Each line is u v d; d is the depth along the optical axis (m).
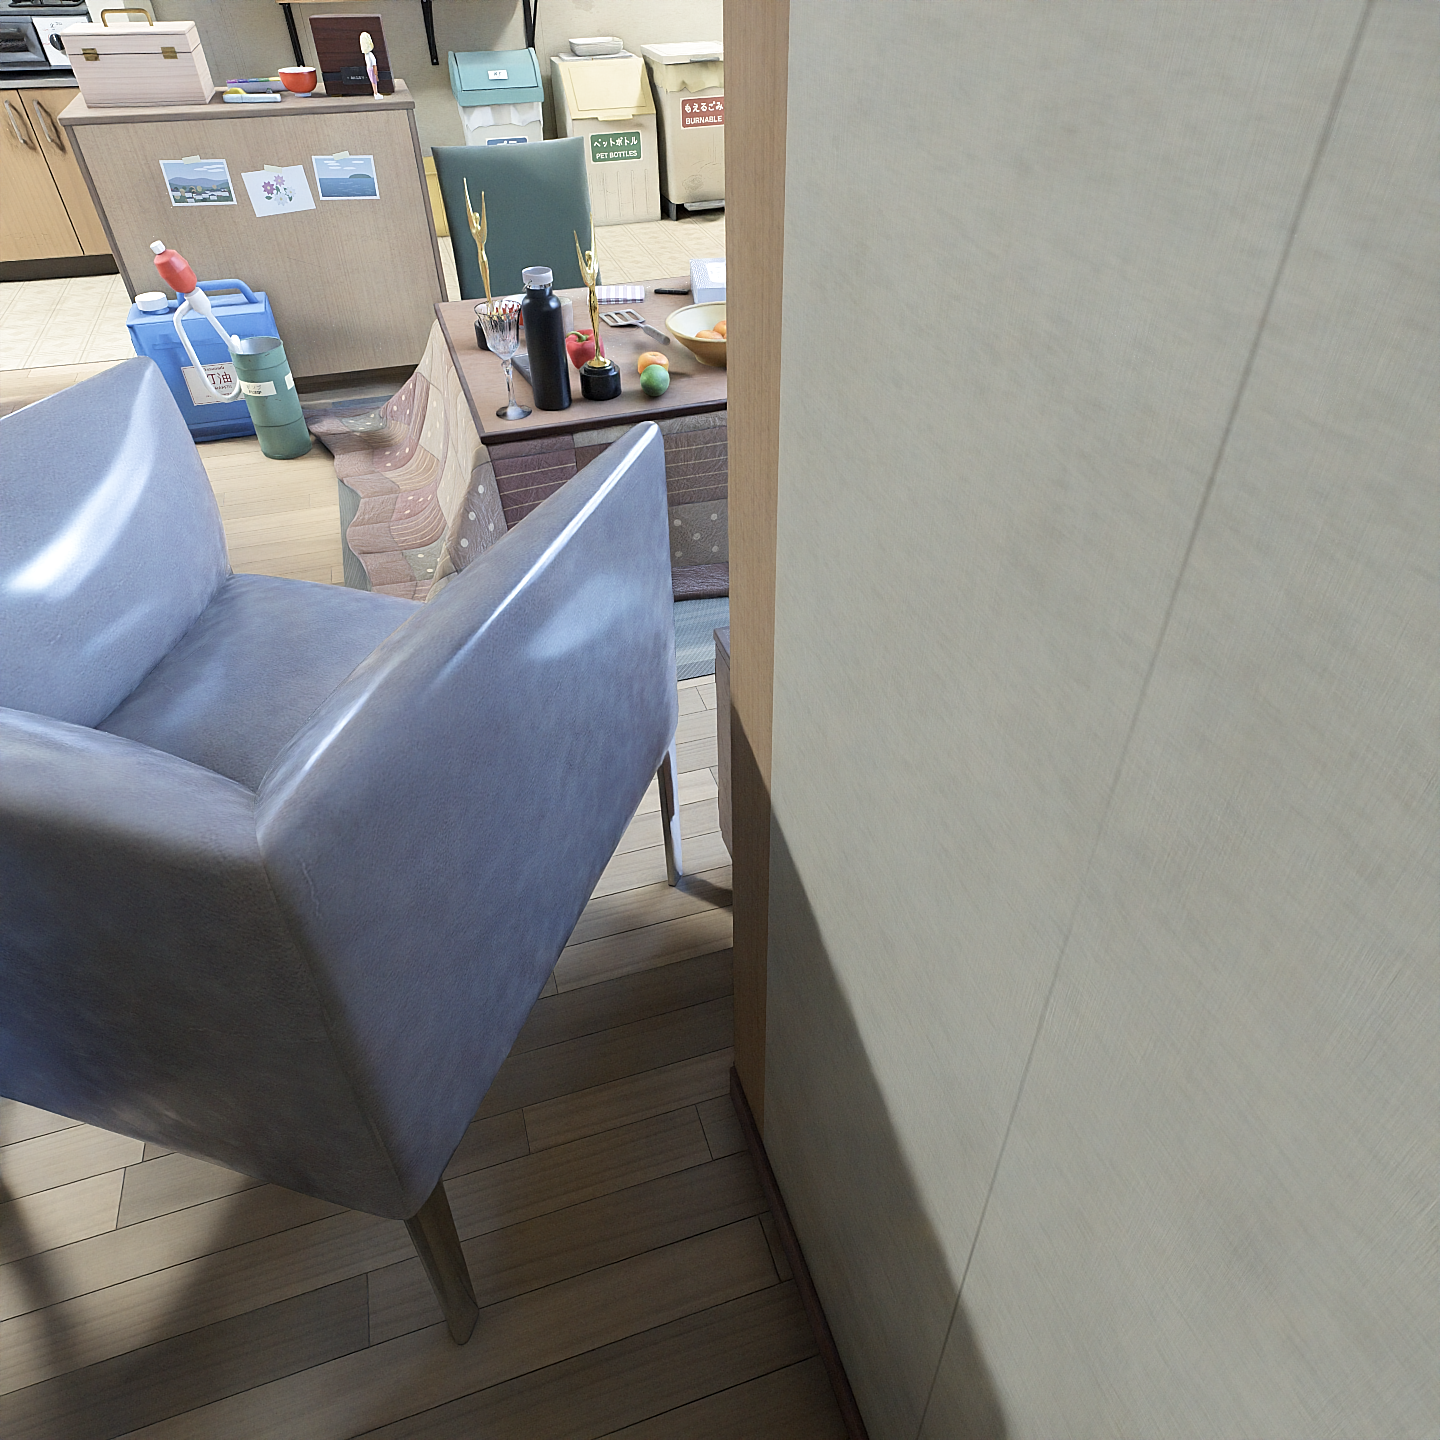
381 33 2.618
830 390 0.538
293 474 2.637
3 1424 1.033
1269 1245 0.338
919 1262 0.699
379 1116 0.771
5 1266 1.146
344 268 2.825
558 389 1.955
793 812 0.769
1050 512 0.369
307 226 2.741
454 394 2.151
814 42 0.476
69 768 0.687
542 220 3.119
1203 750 0.317
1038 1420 0.556
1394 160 0.223
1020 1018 0.475
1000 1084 0.511
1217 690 0.305
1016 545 0.395
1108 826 0.374
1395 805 0.255
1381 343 0.234
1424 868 0.251
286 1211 1.182
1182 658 0.317
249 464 2.683
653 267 3.974
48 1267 1.144
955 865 0.509
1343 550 0.254
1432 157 0.216
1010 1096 0.503
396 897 0.732
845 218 0.481
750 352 0.649
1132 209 0.300
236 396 2.646
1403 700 0.247
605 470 1.011
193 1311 1.105
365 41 2.579
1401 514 0.237
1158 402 0.305
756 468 0.685
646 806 1.679
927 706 0.502
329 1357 1.067
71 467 1.113
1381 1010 0.273
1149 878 0.357
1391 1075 0.274
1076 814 0.393
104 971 0.715
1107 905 0.385
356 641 1.183
